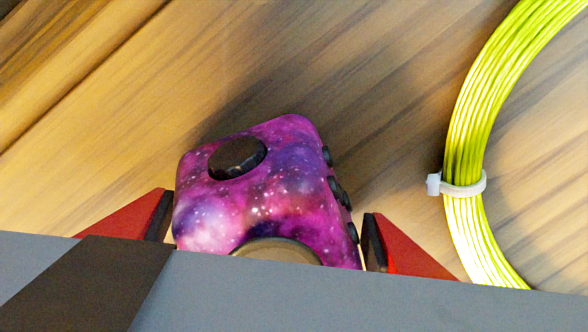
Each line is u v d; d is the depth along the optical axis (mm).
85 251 114
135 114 193
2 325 78
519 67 182
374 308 114
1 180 199
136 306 90
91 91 190
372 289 120
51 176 199
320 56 189
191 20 183
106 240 123
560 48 191
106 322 83
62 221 206
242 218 169
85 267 105
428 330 109
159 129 195
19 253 117
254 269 122
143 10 182
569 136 203
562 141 203
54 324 81
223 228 170
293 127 185
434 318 113
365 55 189
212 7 182
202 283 115
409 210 210
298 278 120
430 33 188
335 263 176
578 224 215
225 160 179
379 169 204
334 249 174
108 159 198
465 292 123
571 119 200
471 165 193
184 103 192
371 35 187
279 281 119
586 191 211
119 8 181
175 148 198
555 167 207
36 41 202
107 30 183
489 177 207
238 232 170
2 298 104
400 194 208
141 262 111
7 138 195
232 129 196
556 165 206
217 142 191
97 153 197
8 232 124
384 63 191
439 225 213
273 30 185
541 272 222
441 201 210
